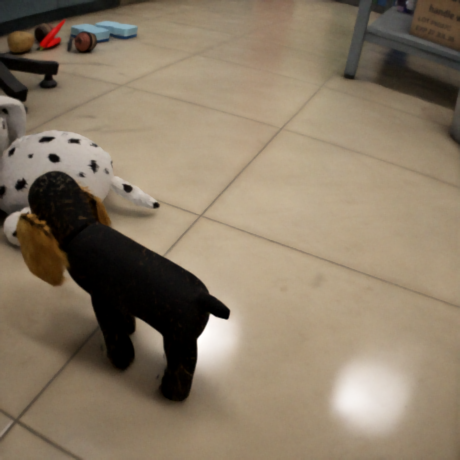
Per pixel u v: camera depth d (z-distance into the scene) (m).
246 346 0.506
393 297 0.605
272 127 1.010
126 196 0.656
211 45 1.545
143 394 0.435
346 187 0.835
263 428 0.422
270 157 0.888
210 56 1.422
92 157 0.610
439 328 0.565
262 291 0.582
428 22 1.378
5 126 0.604
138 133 0.897
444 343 0.543
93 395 0.423
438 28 1.373
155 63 1.291
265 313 0.551
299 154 0.918
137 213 0.679
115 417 0.408
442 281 0.647
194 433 0.408
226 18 2.018
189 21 1.858
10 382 0.414
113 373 0.449
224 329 0.522
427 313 0.586
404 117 1.227
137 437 0.395
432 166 0.983
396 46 1.346
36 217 0.420
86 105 0.983
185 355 0.398
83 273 0.415
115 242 0.411
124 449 0.382
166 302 0.383
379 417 0.445
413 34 1.421
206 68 1.307
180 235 0.652
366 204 0.796
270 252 0.649
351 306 0.580
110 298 0.414
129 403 0.424
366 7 1.317
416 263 0.675
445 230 0.767
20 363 0.436
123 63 1.261
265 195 0.771
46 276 0.425
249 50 1.556
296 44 1.755
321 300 0.583
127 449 0.382
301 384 0.472
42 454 0.360
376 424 0.437
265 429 0.421
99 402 0.418
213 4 2.328
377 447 0.414
